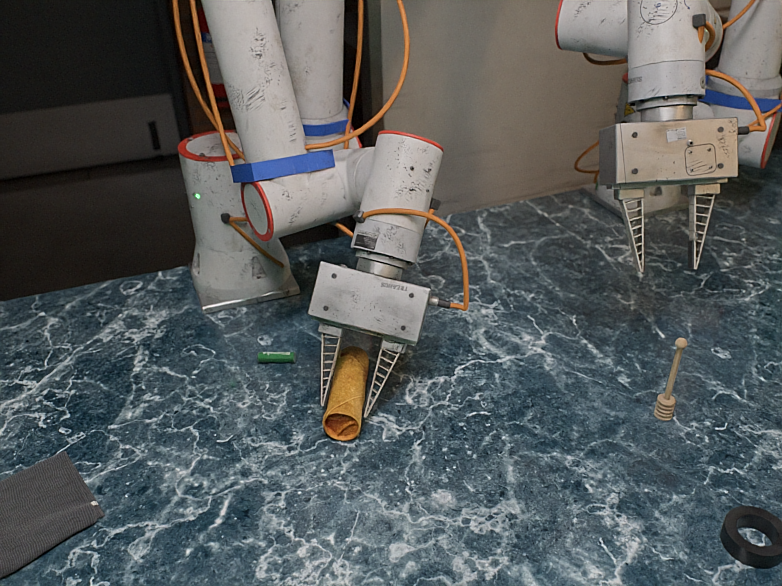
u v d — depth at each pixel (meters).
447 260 1.161
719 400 0.862
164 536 0.705
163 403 0.873
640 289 1.076
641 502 0.731
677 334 0.977
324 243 1.219
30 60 3.060
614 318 1.012
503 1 1.685
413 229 0.796
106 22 3.097
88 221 2.895
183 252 2.663
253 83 0.789
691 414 0.841
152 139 3.410
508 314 1.024
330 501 0.738
